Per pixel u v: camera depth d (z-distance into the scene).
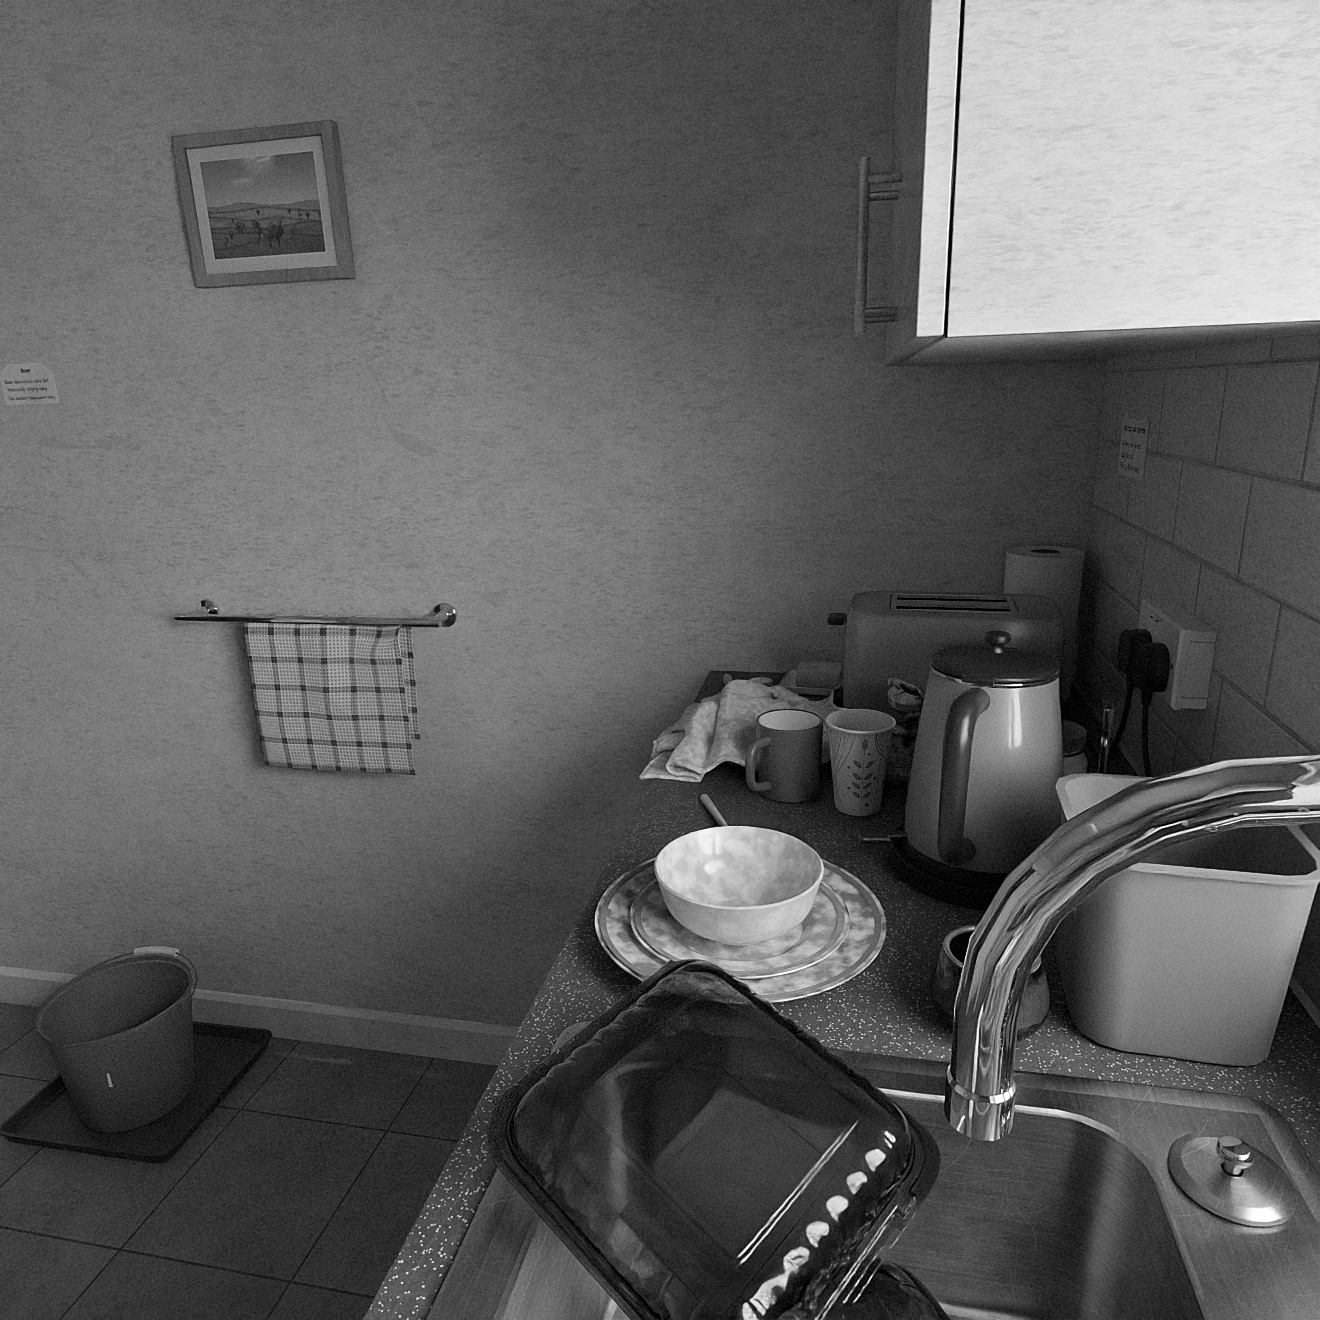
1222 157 0.550
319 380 1.659
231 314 1.659
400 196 1.538
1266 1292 0.498
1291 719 0.769
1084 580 1.479
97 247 1.677
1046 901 0.315
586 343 1.542
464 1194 0.579
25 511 1.871
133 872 2.084
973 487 1.478
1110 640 1.319
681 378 1.526
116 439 1.780
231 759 1.938
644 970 0.766
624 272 1.497
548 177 1.481
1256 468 0.851
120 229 1.658
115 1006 1.996
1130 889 0.639
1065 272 0.584
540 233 1.508
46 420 1.801
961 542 1.506
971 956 0.334
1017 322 0.598
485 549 1.684
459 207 1.523
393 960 1.999
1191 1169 0.568
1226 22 0.532
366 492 1.702
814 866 0.835
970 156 0.577
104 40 1.568
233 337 1.671
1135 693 1.195
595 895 0.922
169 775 1.984
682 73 1.398
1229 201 0.556
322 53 1.500
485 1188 0.583
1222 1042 0.658
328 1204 1.668
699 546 1.599
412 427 1.648
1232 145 0.548
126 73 1.576
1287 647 0.780
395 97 1.495
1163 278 0.574
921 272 0.602
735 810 1.099
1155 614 1.018
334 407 1.668
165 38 1.545
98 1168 1.765
